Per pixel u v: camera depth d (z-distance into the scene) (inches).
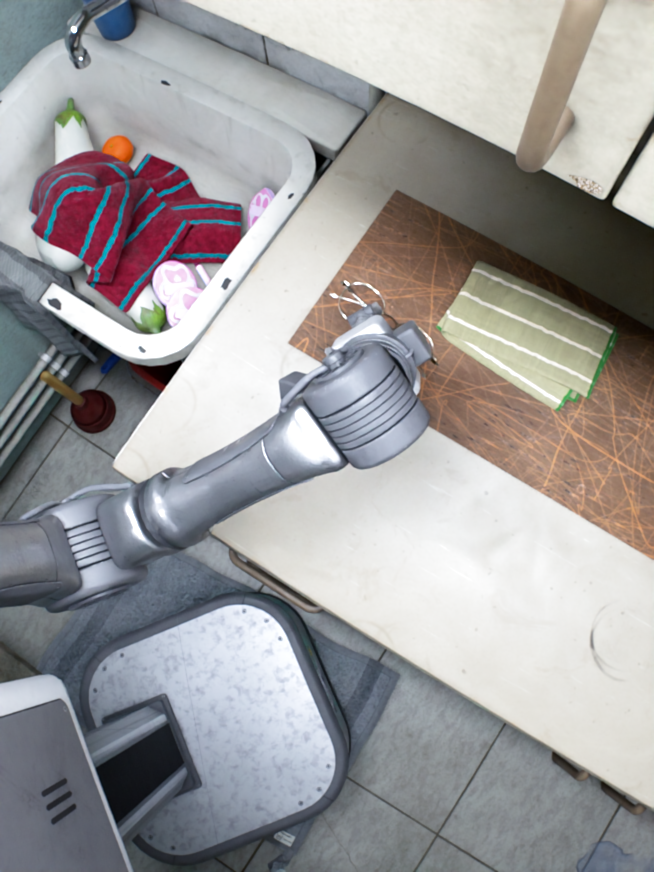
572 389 29.69
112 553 23.70
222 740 49.14
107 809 17.31
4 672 59.58
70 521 23.79
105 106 44.35
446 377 30.49
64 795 15.49
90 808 16.38
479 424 29.89
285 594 32.96
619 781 25.97
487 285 31.00
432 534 28.84
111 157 42.03
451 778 57.40
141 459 30.16
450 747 58.08
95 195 37.41
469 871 55.31
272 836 56.43
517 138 11.31
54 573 21.42
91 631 61.51
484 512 28.98
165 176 44.46
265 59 39.04
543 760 57.41
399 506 29.20
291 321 31.52
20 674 59.50
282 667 50.35
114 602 62.12
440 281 31.67
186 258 42.67
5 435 60.51
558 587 28.05
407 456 29.73
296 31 11.99
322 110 38.17
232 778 48.41
